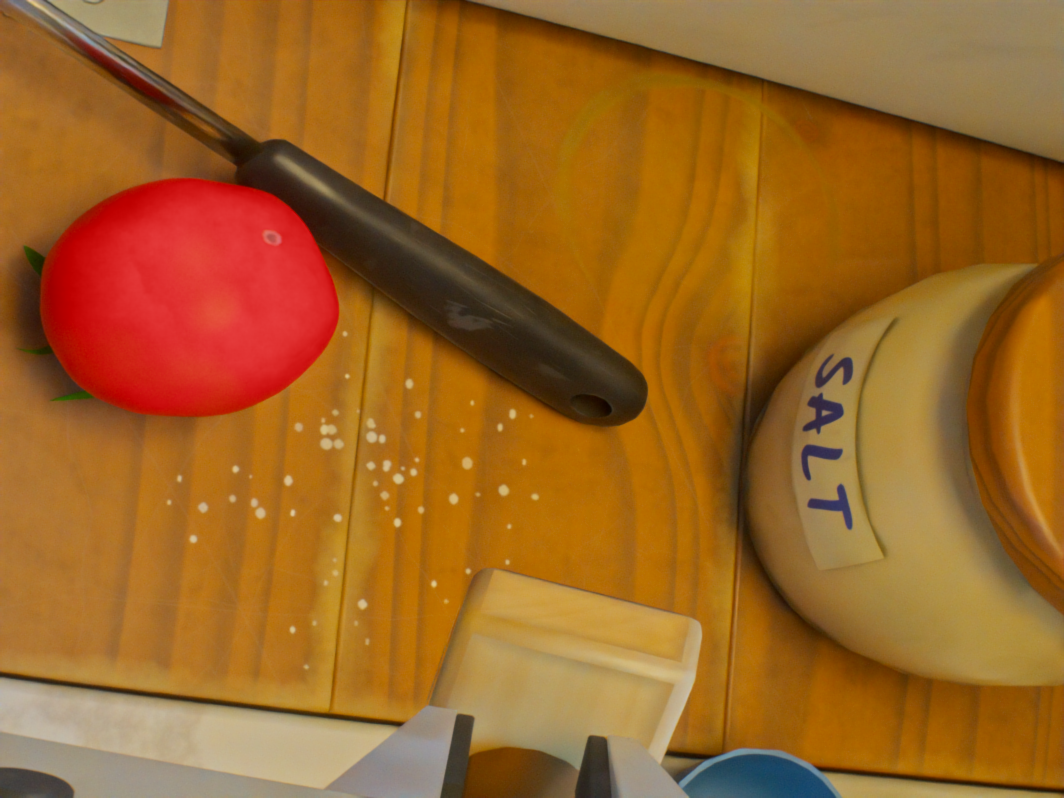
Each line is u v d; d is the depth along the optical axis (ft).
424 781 0.700
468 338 1.940
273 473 1.893
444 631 1.934
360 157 1.992
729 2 1.979
